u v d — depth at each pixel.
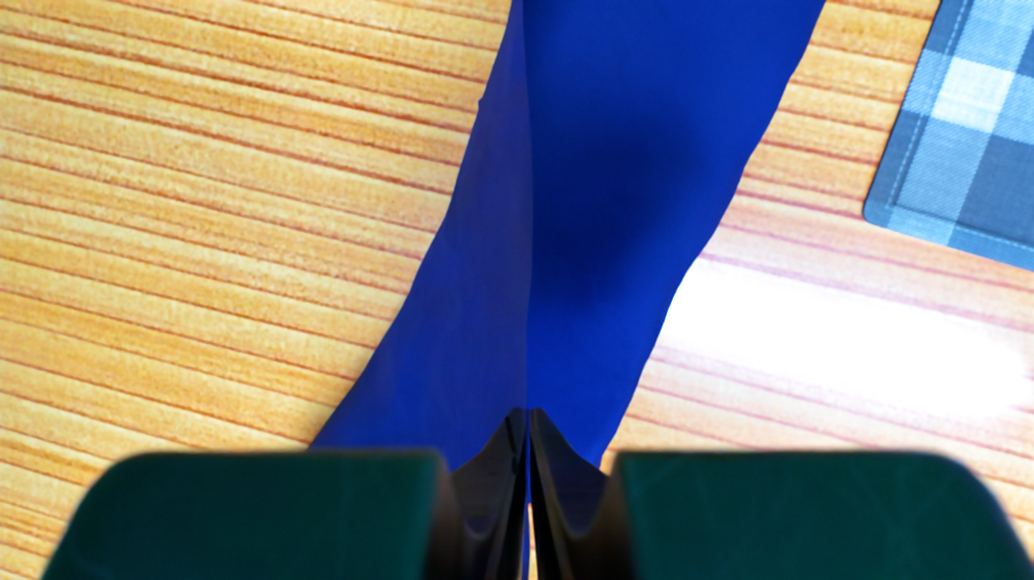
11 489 0.308
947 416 0.252
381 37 0.264
